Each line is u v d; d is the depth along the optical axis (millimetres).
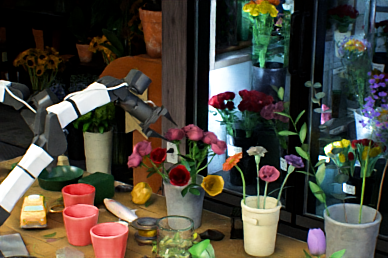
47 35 6829
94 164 5388
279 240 2441
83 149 5955
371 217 2164
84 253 2339
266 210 2276
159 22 4779
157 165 5019
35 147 2319
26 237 2442
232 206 4602
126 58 5000
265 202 2380
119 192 2816
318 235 1576
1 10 7203
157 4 4800
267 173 2188
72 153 5962
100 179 2713
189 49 4512
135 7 5628
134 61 4960
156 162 2366
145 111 2464
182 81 4640
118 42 5186
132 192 2700
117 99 2464
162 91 4758
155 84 4884
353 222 2200
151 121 2449
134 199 2693
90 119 5241
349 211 2196
